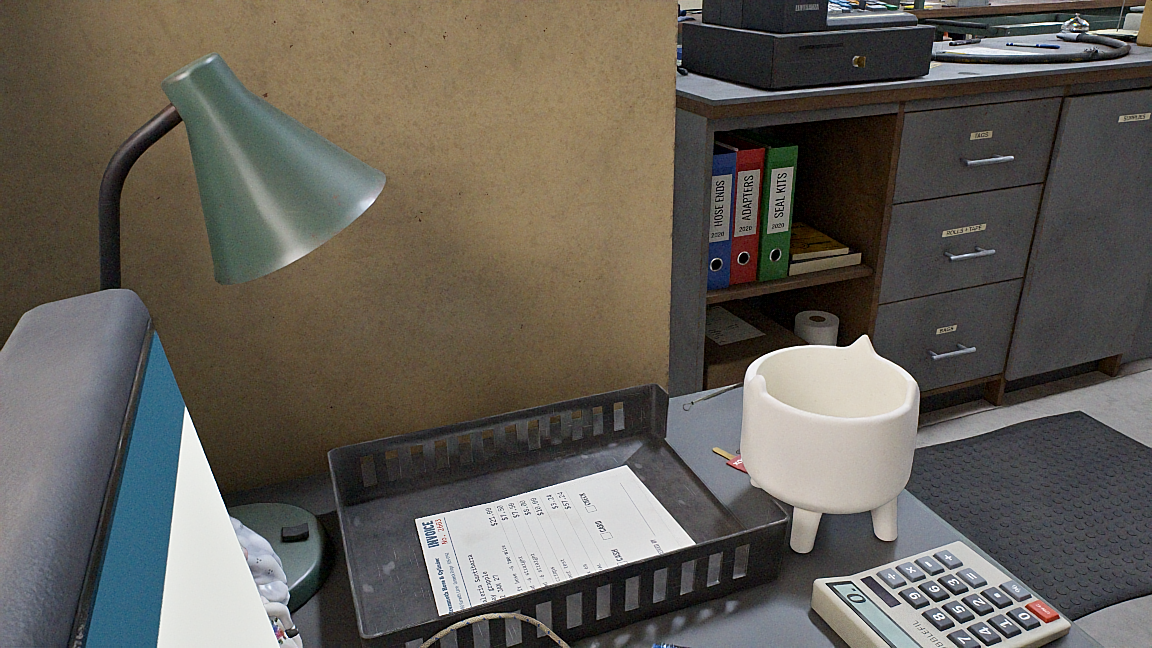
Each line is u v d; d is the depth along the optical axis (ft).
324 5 2.383
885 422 2.186
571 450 2.864
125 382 0.664
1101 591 5.556
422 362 2.926
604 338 3.163
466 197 2.753
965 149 6.501
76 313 0.746
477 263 2.857
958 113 6.339
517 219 2.848
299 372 2.777
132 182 2.379
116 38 2.233
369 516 2.563
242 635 0.807
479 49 2.585
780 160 6.104
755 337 6.982
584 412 2.832
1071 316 7.628
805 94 5.688
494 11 2.558
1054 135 6.787
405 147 2.619
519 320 3.001
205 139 1.824
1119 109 6.840
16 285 2.373
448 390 3.006
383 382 2.901
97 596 0.467
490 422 2.714
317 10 2.381
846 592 2.115
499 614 1.940
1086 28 8.496
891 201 6.433
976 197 6.736
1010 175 6.778
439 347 2.927
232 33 2.326
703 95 5.624
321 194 1.868
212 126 1.815
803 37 5.611
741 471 2.765
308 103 2.467
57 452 0.533
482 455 2.745
